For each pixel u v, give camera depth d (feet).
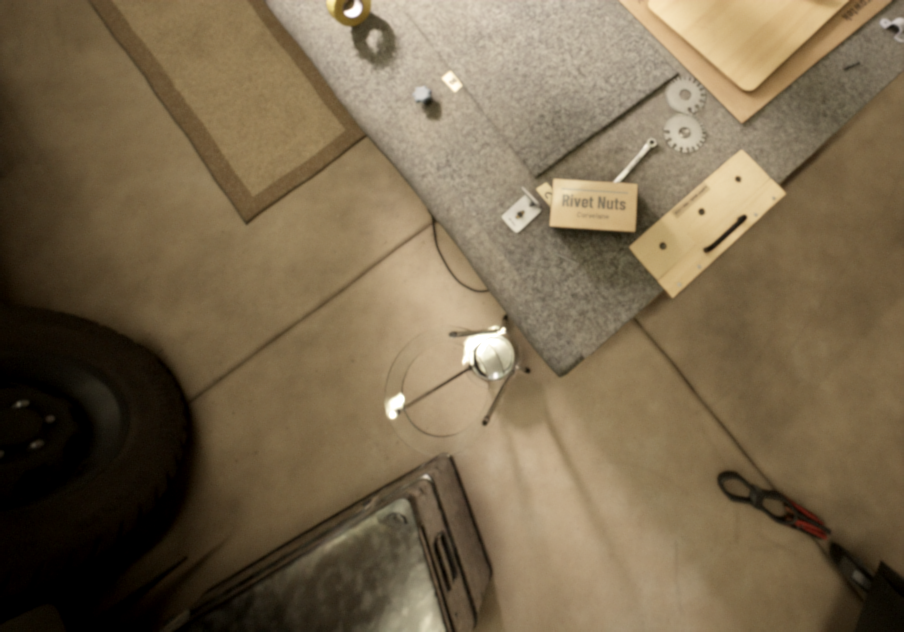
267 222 5.211
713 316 4.924
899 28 2.950
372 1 3.001
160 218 5.224
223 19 5.972
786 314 4.930
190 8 6.016
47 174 5.372
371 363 4.778
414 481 3.937
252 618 3.258
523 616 4.168
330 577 3.315
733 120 2.757
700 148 2.704
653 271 2.468
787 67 2.852
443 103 2.786
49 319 4.091
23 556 3.036
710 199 2.584
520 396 4.690
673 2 2.938
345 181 5.355
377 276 5.038
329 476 4.481
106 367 4.232
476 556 4.099
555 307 2.441
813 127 2.746
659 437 4.582
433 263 5.082
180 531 4.370
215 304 4.950
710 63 2.836
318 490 4.448
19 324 3.895
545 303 2.447
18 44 5.857
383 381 4.727
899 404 4.676
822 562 4.292
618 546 4.316
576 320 2.422
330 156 5.426
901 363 4.789
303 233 5.175
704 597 4.210
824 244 5.152
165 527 4.381
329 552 3.356
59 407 3.824
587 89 2.796
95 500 3.525
